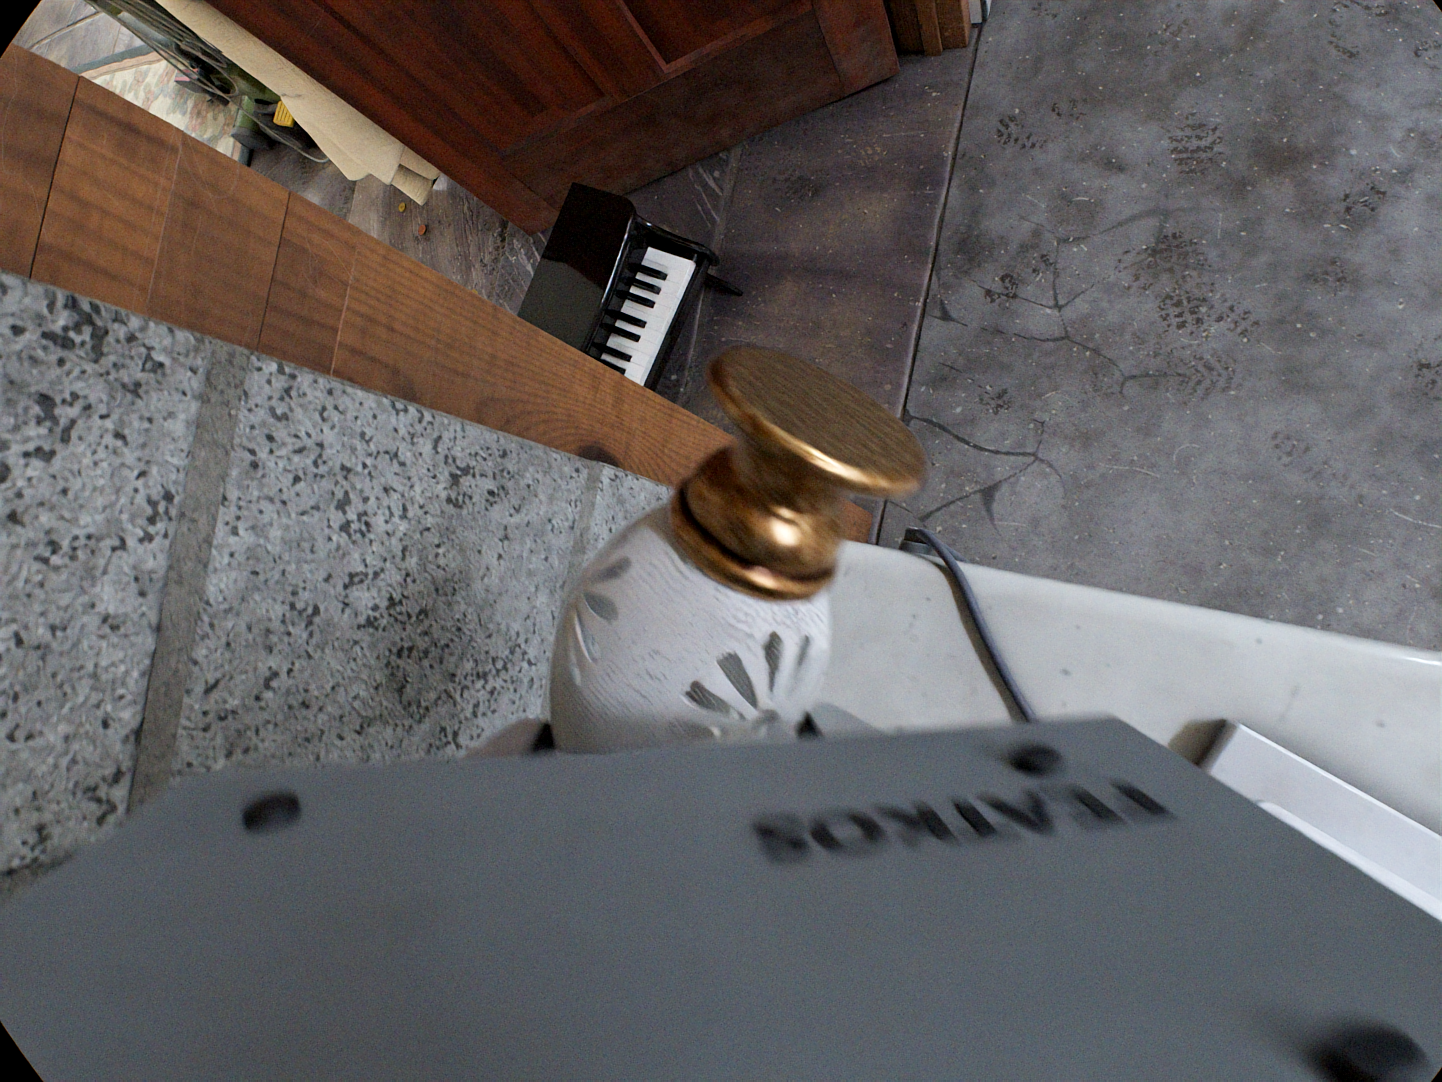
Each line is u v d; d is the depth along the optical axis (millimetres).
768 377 118
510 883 69
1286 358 1051
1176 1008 51
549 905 66
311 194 1972
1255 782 327
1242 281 1080
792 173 1392
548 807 84
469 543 356
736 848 74
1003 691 387
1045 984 54
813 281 1358
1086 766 88
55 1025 51
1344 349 1023
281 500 263
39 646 202
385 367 324
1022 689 384
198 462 235
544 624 424
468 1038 51
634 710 126
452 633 356
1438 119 991
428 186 1543
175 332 221
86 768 218
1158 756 90
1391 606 980
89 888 70
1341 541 1008
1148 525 1106
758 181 1419
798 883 68
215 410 237
